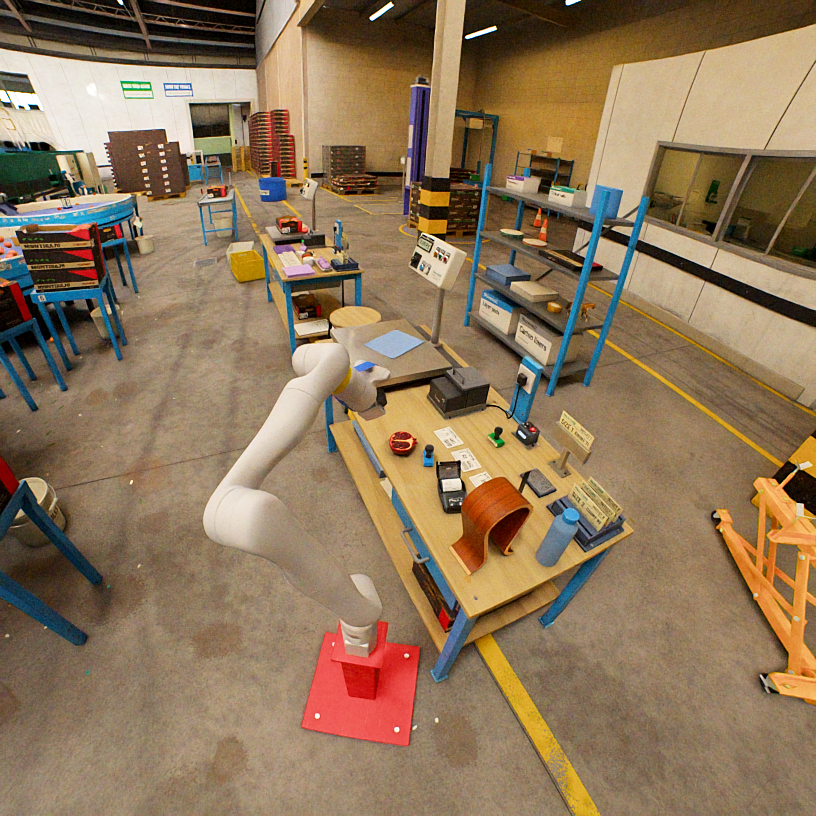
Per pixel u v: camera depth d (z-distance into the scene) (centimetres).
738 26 558.7
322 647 145.6
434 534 111.1
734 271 352.3
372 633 90.3
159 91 1722.4
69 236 243.2
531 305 302.2
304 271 277.7
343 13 943.7
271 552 52.5
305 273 275.0
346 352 70.7
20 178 592.9
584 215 229.3
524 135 1083.6
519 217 339.4
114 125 1726.1
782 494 158.1
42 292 255.0
